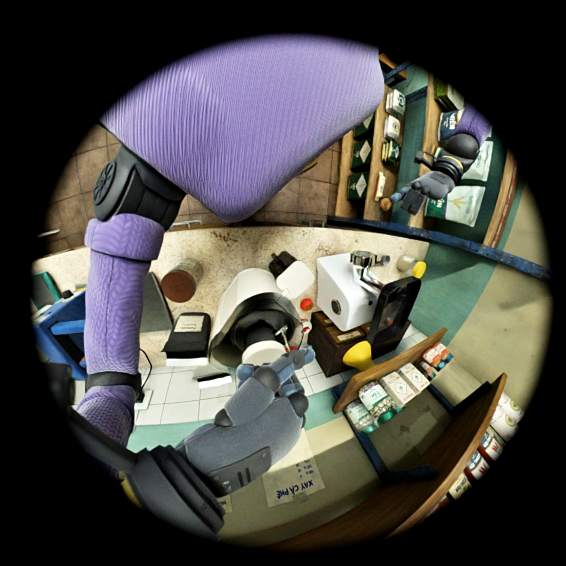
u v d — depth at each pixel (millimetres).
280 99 111
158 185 130
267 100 108
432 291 785
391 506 146
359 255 401
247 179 160
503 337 414
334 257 550
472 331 563
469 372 560
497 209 280
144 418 360
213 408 456
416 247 725
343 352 533
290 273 396
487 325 490
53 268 229
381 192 813
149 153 94
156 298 405
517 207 297
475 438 165
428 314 821
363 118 167
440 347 491
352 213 1255
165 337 505
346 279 469
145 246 155
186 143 105
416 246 721
